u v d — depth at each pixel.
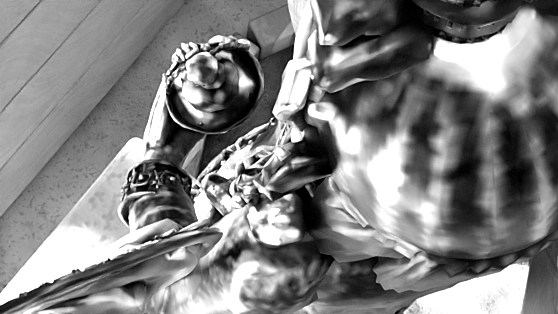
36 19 1.064
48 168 1.431
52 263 0.528
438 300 1.346
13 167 1.262
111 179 0.546
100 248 0.533
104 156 1.444
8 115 1.152
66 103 1.287
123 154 0.551
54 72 1.192
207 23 1.527
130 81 1.485
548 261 0.131
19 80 1.120
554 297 0.128
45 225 1.404
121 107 1.470
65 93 1.264
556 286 0.128
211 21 1.528
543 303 0.132
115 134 1.456
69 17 1.134
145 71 1.492
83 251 0.531
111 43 1.300
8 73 1.084
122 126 1.461
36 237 1.397
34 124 1.236
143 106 1.474
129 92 1.479
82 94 1.318
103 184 0.544
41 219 1.406
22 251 1.389
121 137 1.455
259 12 1.540
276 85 1.427
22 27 1.046
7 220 1.401
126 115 1.467
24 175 1.313
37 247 1.393
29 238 1.396
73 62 1.225
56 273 0.526
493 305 1.350
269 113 1.412
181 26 1.521
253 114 1.409
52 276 0.526
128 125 1.462
